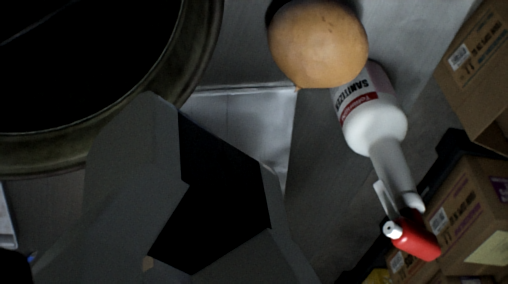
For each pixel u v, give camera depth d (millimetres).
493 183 2015
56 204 864
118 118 87
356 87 684
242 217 83
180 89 350
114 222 59
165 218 66
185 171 77
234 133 781
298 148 833
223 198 81
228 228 85
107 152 84
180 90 350
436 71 1874
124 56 440
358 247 2753
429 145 2245
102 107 396
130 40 457
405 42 707
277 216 90
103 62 455
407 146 2232
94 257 53
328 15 575
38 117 413
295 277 82
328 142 832
